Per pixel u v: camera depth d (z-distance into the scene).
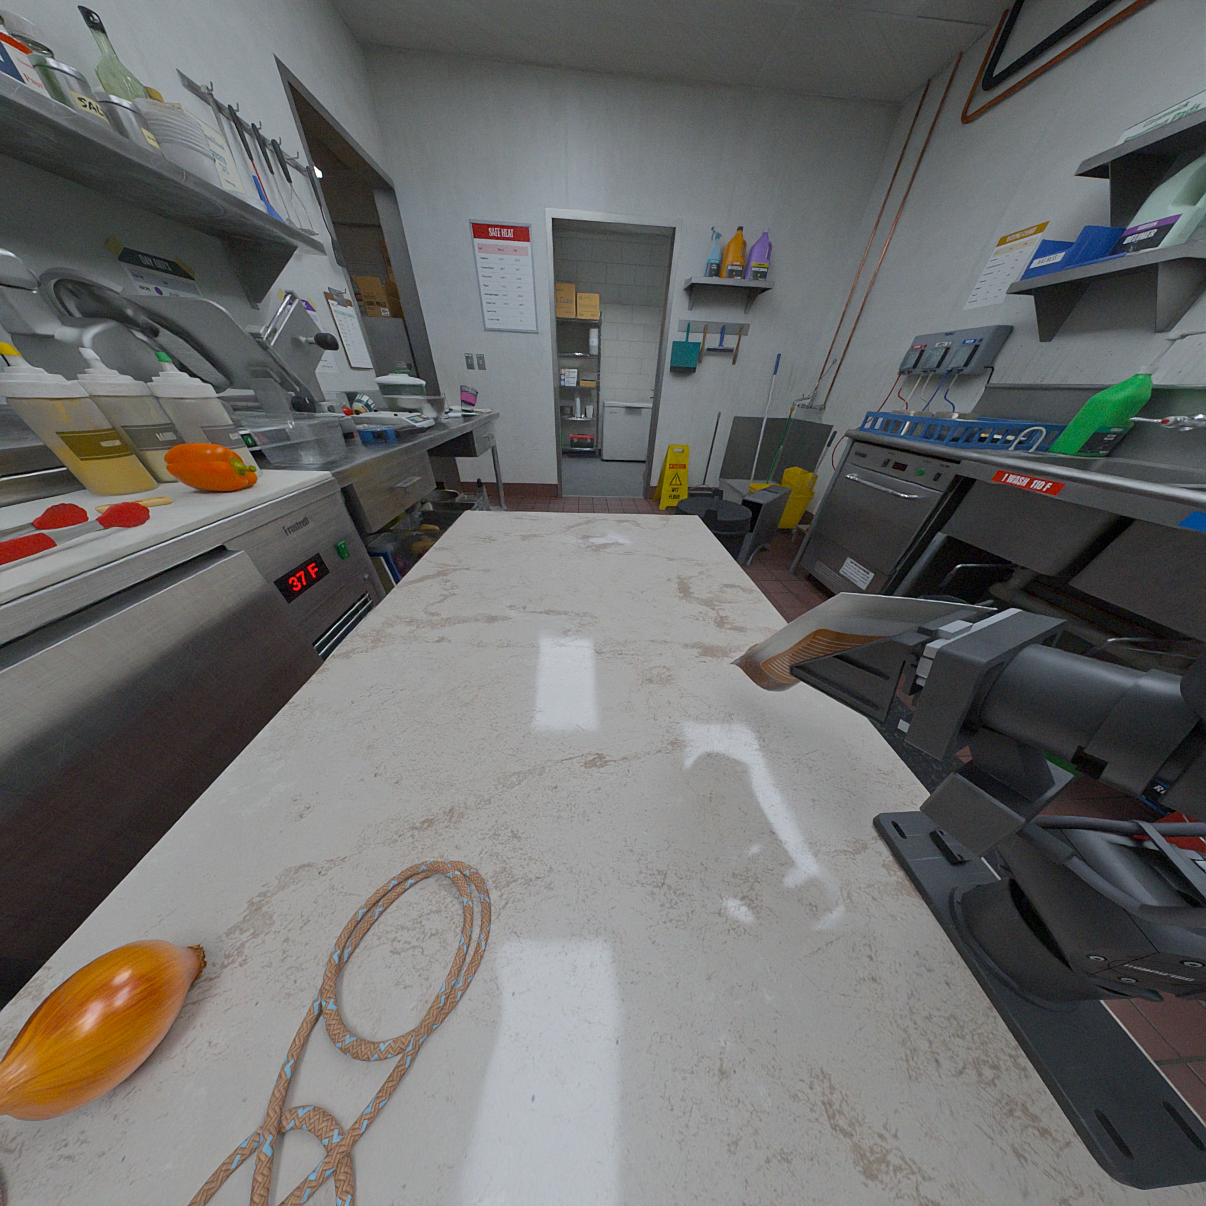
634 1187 0.173
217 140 1.038
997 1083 0.203
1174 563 0.805
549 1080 0.199
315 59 1.538
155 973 0.195
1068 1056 0.207
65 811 0.316
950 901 0.267
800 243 2.447
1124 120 1.236
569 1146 0.182
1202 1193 0.177
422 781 0.342
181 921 0.249
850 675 0.232
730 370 2.909
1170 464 1.126
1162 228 1.074
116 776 0.350
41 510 0.438
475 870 0.277
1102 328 1.289
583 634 0.550
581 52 1.847
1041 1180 0.179
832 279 2.579
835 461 2.647
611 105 2.033
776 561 2.407
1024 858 0.210
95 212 0.840
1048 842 0.177
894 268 2.145
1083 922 0.180
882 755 0.386
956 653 0.169
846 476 1.699
